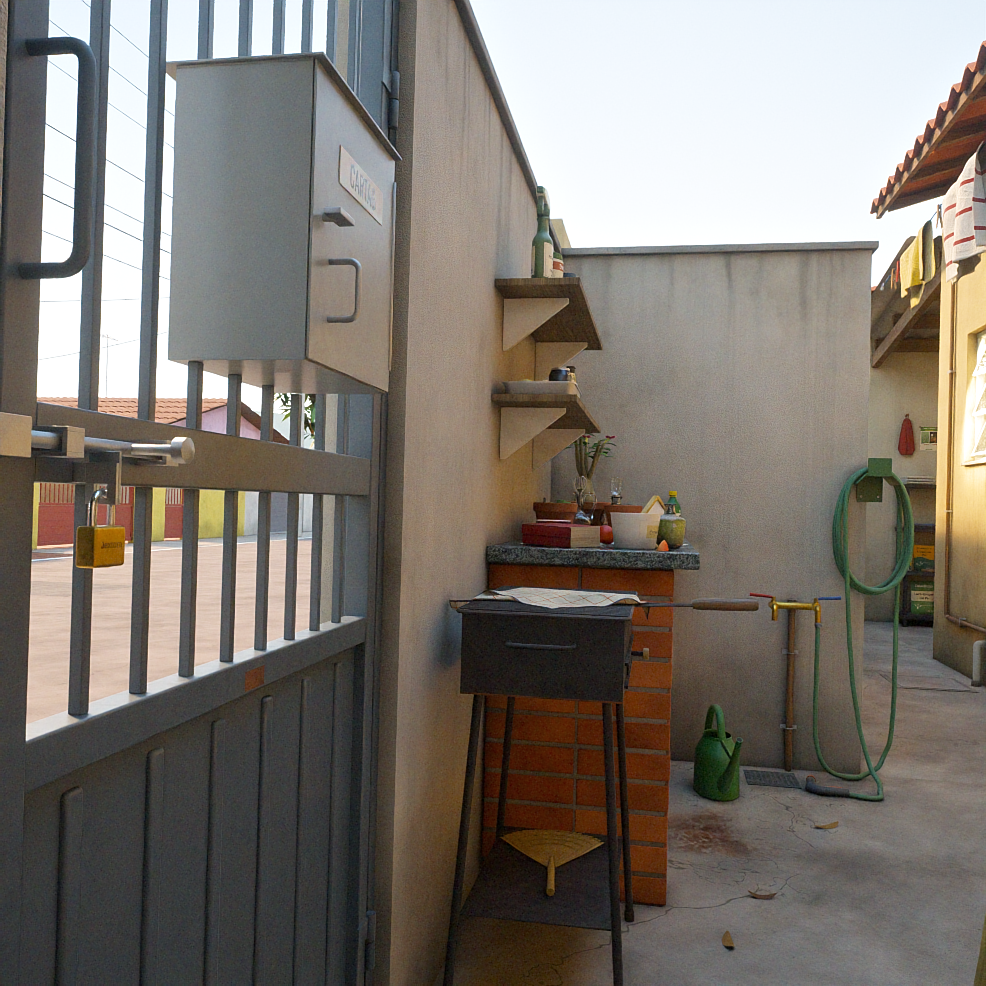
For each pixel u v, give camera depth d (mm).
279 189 901
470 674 1684
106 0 757
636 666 2214
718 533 3467
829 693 3387
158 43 839
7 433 596
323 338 932
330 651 1285
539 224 2315
